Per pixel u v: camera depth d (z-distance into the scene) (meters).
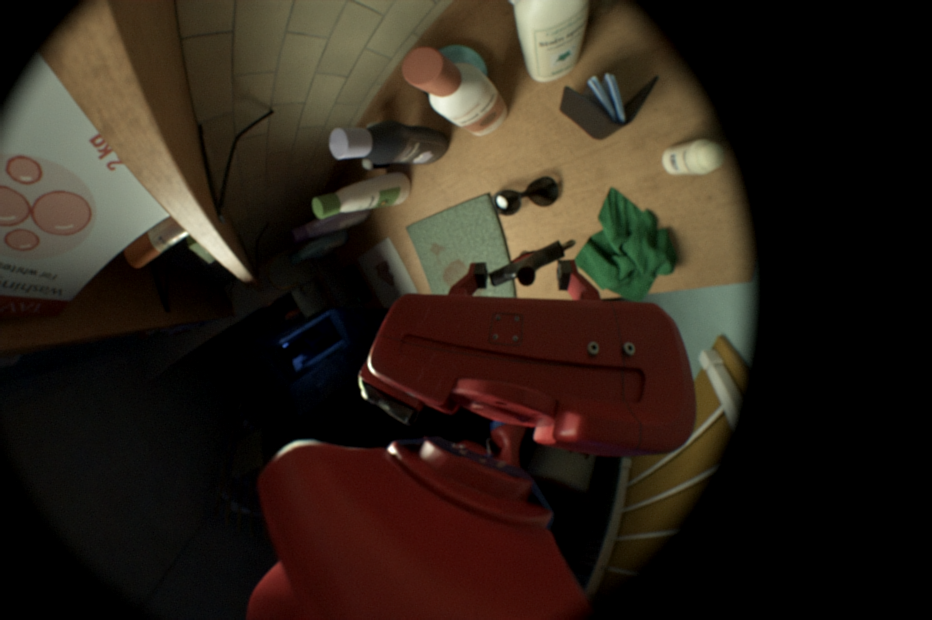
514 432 0.276
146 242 0.103
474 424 1.819
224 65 0.070
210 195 0.158
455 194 0.332
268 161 0.353
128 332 0.154
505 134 0.170
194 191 0.080
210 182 0.160
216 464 0.820
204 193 0.119
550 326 0.054
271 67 0.113
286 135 0.297
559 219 0.169
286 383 3.228
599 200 0.086
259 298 1.287
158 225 0.110
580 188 0.109
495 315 0.082
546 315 0.059
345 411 3.706
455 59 0.117
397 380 0.095
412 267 0.573
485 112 0.127
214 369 2.078
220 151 0.228
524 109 0.110
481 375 0.068
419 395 0.082
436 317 0.110
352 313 3.944
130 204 0.053
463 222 0.349
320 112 0.270
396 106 0.288
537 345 0.055
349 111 0.298
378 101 0.280
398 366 0.101
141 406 0.499
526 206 0.216
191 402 1.136
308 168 0.482
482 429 1.660
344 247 0.880
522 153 0.167
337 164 0.526
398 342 0.115
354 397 3.708
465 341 0.085
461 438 1.733
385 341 0.122
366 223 0.649
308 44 0.093
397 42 0.112
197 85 0.073
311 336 9.553
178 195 0.067
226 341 2.799
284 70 0.129
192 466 0.570
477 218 0.316
